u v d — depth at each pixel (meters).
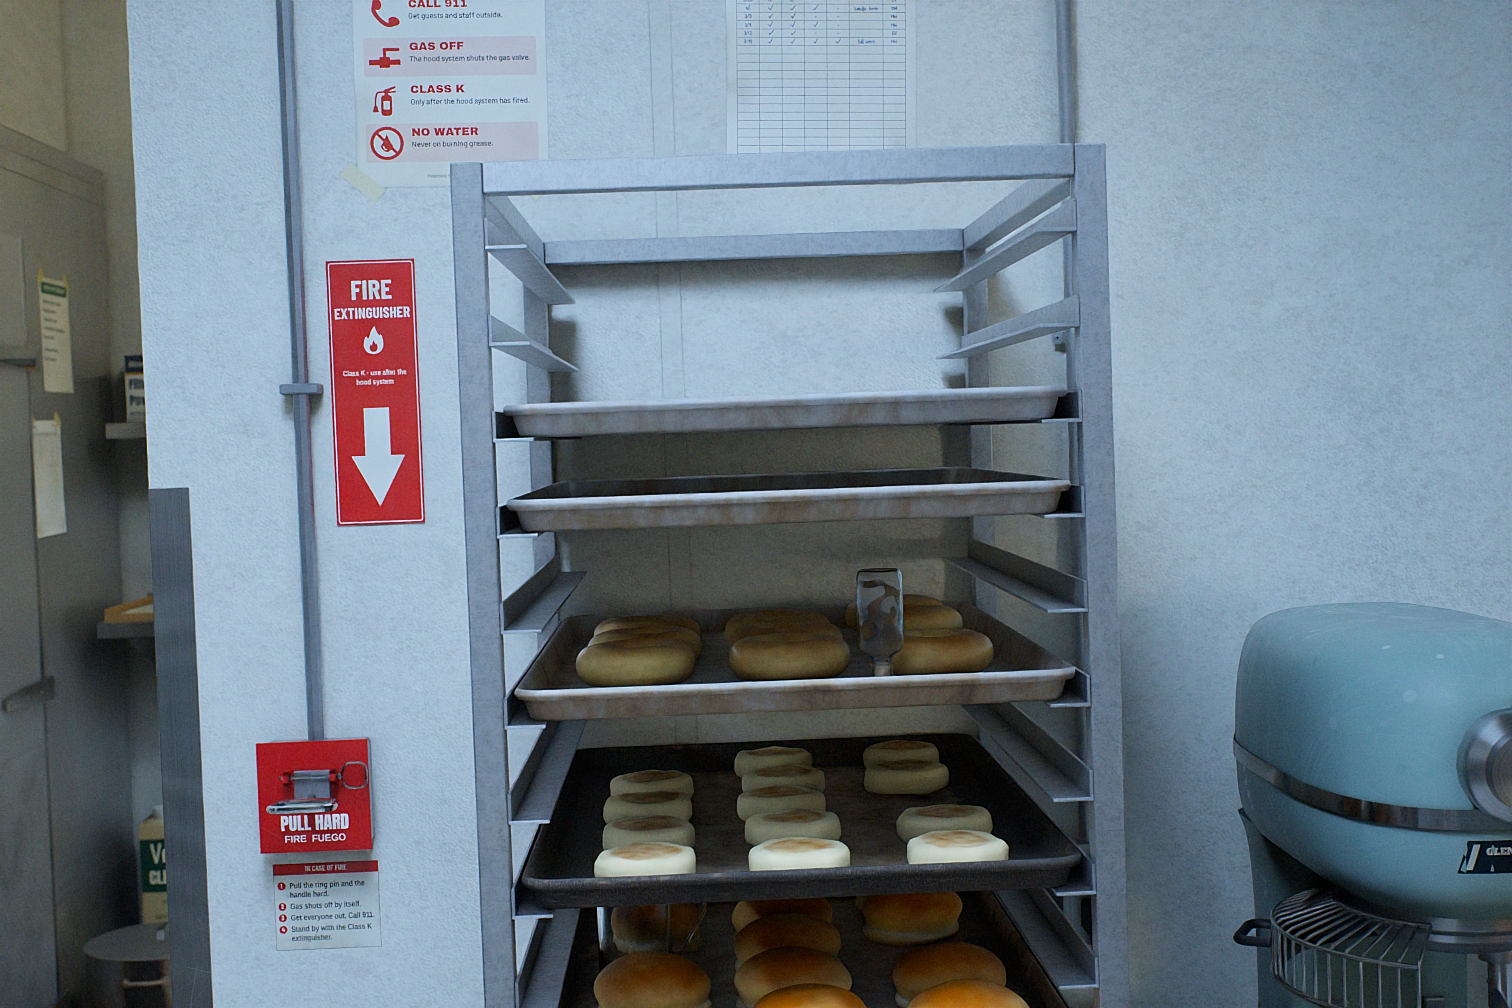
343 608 2.212
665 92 2.202
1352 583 2.250
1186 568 2.243
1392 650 1.771
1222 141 2.227
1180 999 2.260
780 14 2.204
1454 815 1.695
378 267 2.198
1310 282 2.236
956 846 1.613
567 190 1.531
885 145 2.213
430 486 2.211
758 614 2.012
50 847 4.349
